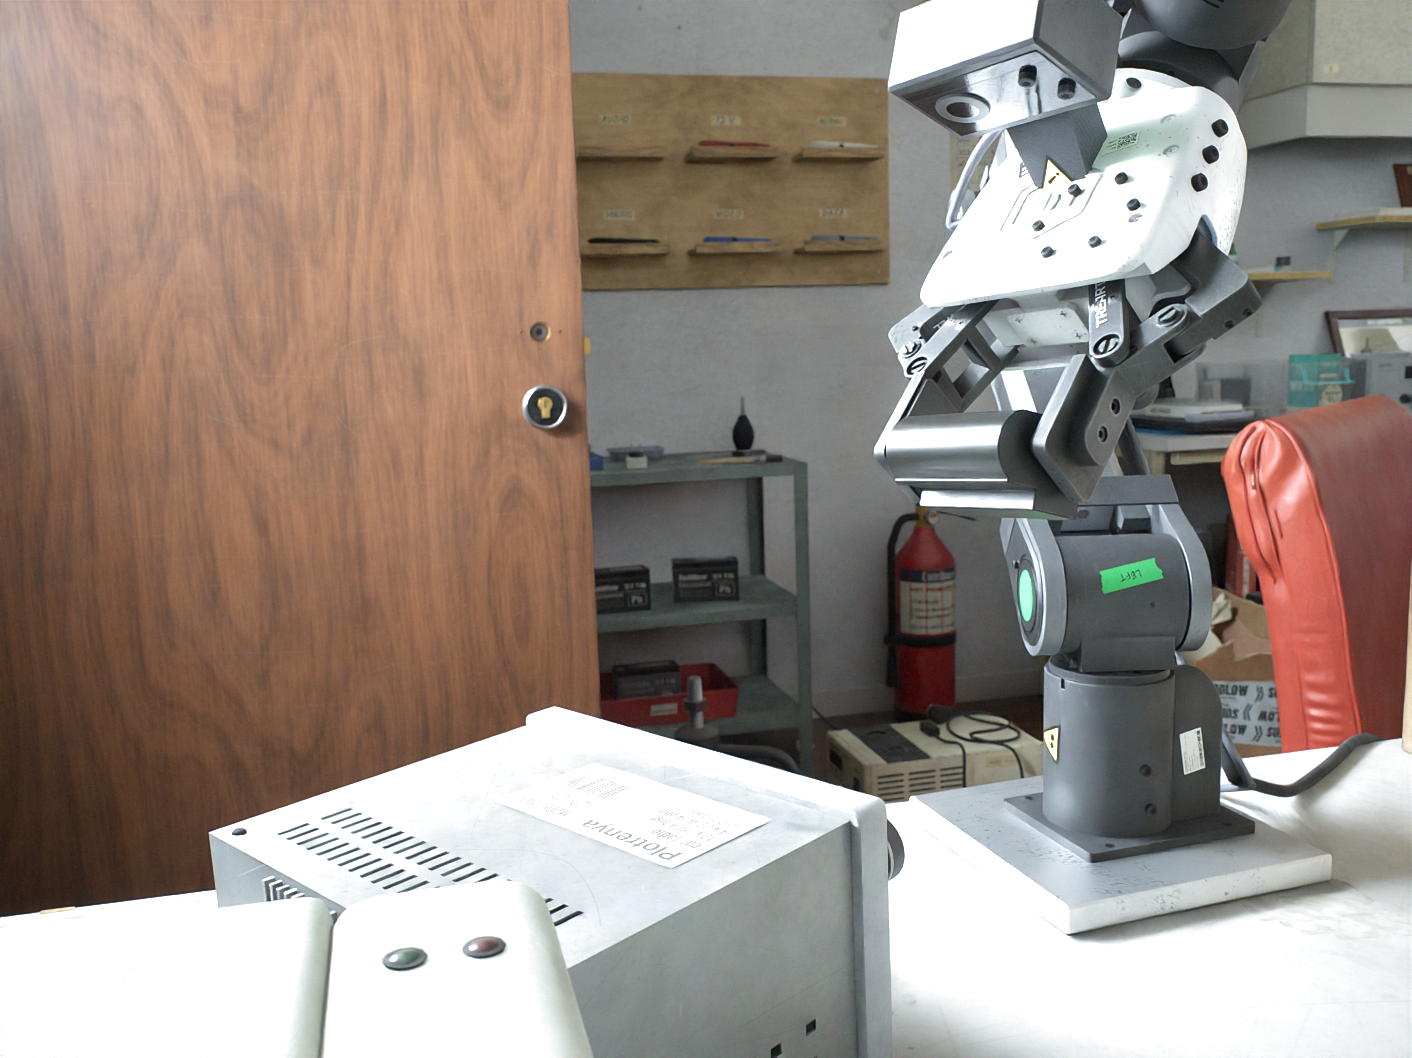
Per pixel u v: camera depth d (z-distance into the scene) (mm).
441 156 1495
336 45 1450
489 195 1515
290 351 1484
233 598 1507
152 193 1424
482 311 1532
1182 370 3452
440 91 1485
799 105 3073
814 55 3079
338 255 1482
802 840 427
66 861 1502
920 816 695
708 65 3019
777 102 3059
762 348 3150
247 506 1496
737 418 3159
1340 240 3484
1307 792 735
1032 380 743
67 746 1484
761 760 3002
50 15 1375
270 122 1444
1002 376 764
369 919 277
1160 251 426
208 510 1486
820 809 451
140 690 1495
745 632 3244
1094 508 683
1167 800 636
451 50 1481
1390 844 659
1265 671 2429
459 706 1593
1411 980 524
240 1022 236
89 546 1459
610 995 363
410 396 1525
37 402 1425
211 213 1442
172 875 1535
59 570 1455
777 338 3156
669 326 3084
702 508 3170
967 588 3383
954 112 462
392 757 1581
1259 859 610
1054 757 643
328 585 1532
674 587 2879
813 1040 437
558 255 1545
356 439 1516
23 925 615
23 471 1431
